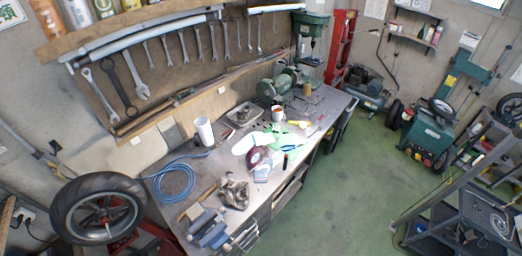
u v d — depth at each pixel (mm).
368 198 1539
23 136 356
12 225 356
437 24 1371
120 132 629
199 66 878
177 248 1167
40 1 220
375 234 1265
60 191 400
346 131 2264
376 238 1237
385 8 1733
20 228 385
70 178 542
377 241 1215
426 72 1764
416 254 1048
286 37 1315
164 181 848
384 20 1835
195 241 631
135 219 693
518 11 691
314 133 1087
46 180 464
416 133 1687
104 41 385
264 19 1049
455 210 889
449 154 1388
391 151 1958
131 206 676
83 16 322
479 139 1392
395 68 2074
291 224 1426
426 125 1551
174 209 735
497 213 565
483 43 1071
